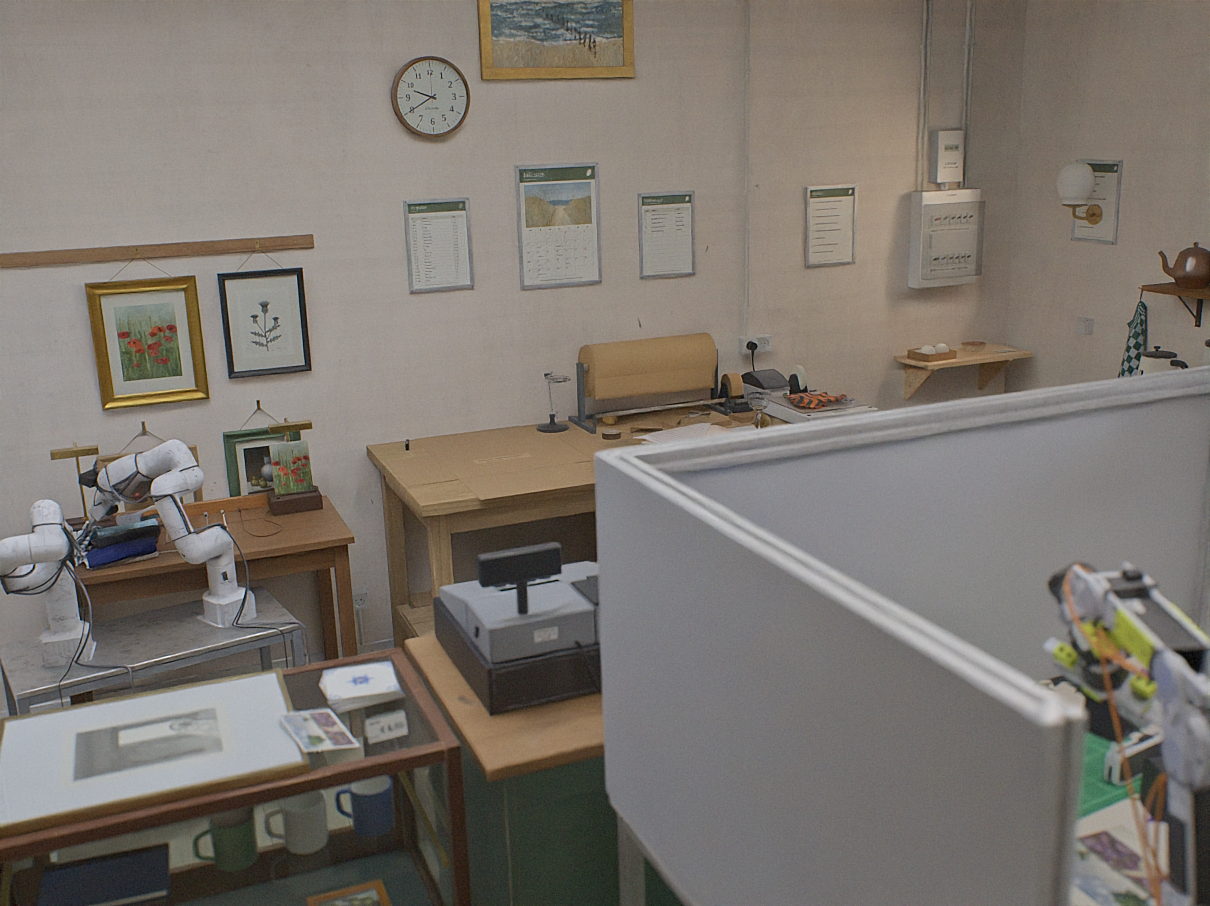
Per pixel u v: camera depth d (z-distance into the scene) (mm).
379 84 4096
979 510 2254
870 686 1265
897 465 2154
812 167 4812
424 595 4494
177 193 3930
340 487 4369
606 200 4508
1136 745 2052
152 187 3897
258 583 4334
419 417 4422
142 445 4070
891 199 4989
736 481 2027
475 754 2125
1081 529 2369
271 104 3978
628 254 4592
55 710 2216
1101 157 4758
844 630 1298
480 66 4210
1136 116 4574
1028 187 5150
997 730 1083
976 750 1115
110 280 3913
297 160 4050
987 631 2333
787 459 2058
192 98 3882
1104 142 4734
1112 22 4623
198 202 3961
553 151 4385
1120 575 1555
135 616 3661
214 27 3859
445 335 4389
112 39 3756
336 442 4324
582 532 4792
